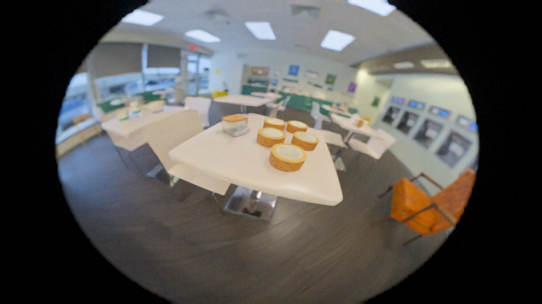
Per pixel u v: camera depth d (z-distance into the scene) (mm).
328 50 2597
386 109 2729
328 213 885
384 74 2587
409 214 449
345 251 529
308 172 347
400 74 1869
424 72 990
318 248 582
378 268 298
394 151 2255
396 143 2229
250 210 836
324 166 385
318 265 450
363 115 4615
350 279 288
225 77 4892
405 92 1850
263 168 338
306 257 519
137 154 1114
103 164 747
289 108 4854
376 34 883
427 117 1257
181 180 983
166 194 798
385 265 298
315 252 553
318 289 264
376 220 765
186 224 625
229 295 216
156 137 485
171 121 578
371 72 3028
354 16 664
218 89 5358
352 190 1164
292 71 4221
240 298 206
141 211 566
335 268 406
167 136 559
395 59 1324
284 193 283
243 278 352
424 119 1340
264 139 427
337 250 549
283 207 924
